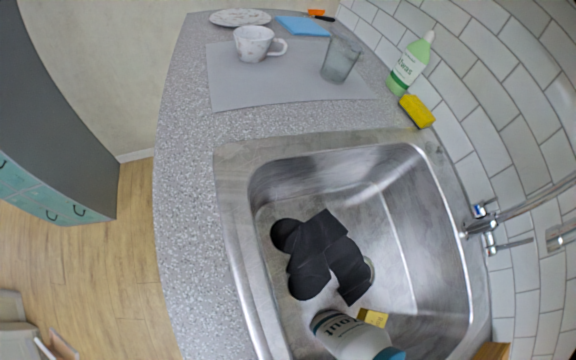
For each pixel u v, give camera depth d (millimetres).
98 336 541
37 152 322
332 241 399
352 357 161
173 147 251
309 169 329
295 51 414
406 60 341
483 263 249
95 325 572
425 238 347
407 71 353
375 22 461
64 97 468
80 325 515
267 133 288
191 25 431
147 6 387
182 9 462
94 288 693
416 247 372
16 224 525
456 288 252
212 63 345
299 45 434
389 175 437
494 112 220
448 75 308
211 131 273
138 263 864
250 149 268
